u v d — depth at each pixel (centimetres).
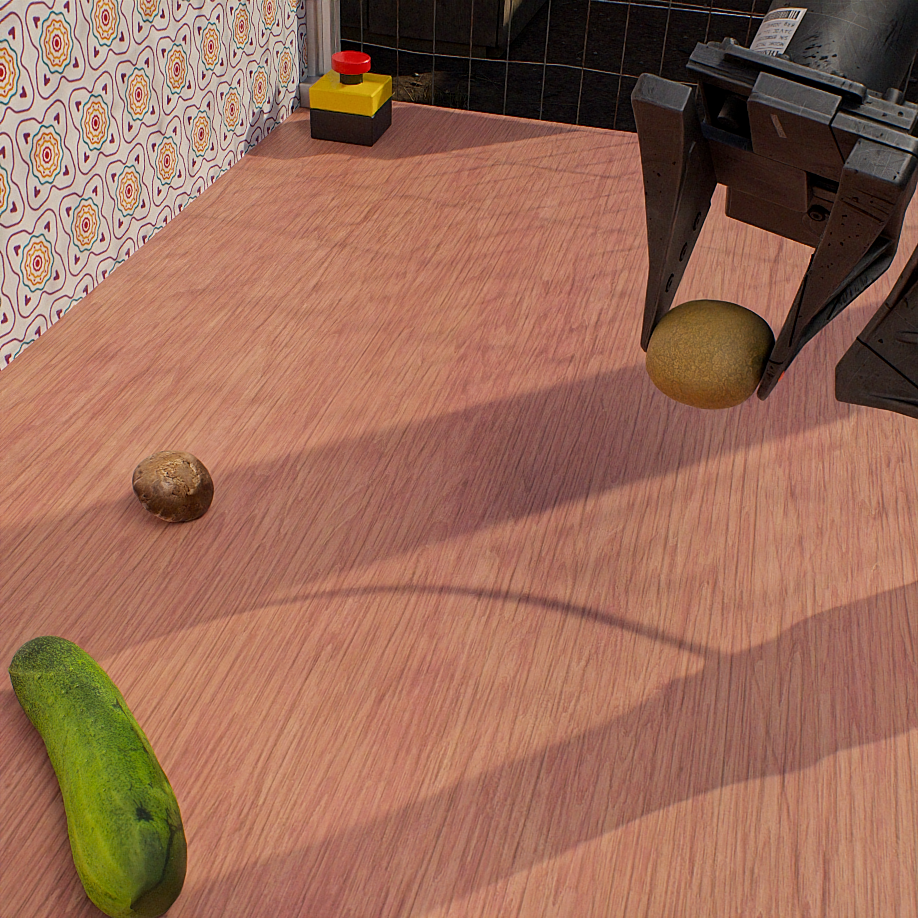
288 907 48.6
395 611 63.3
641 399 81.9
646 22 429.7
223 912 48.3
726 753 56.3
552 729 57.1
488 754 55.6
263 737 55.9
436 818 52.5
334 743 55.8
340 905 48.8
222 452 74.6
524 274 96.9
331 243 100.0
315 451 75.1
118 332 86.2
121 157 92.0
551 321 90.5
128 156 93.1
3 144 76.8
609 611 64.1
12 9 75.1
